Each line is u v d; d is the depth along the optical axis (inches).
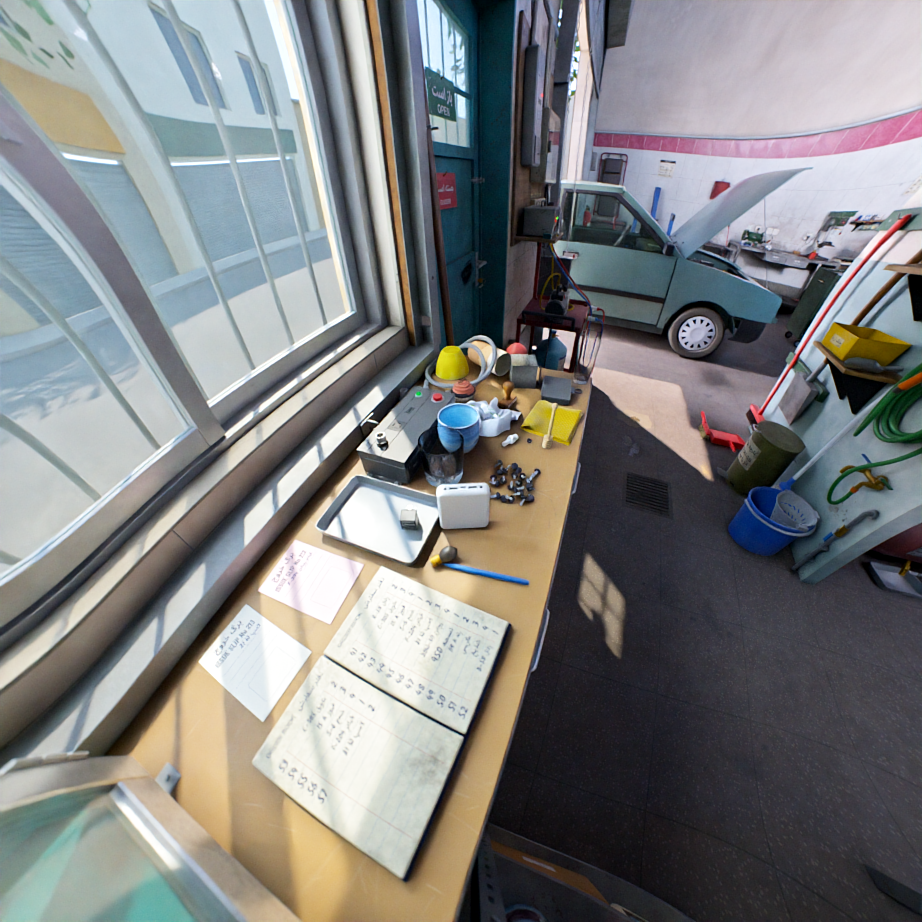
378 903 9.81
